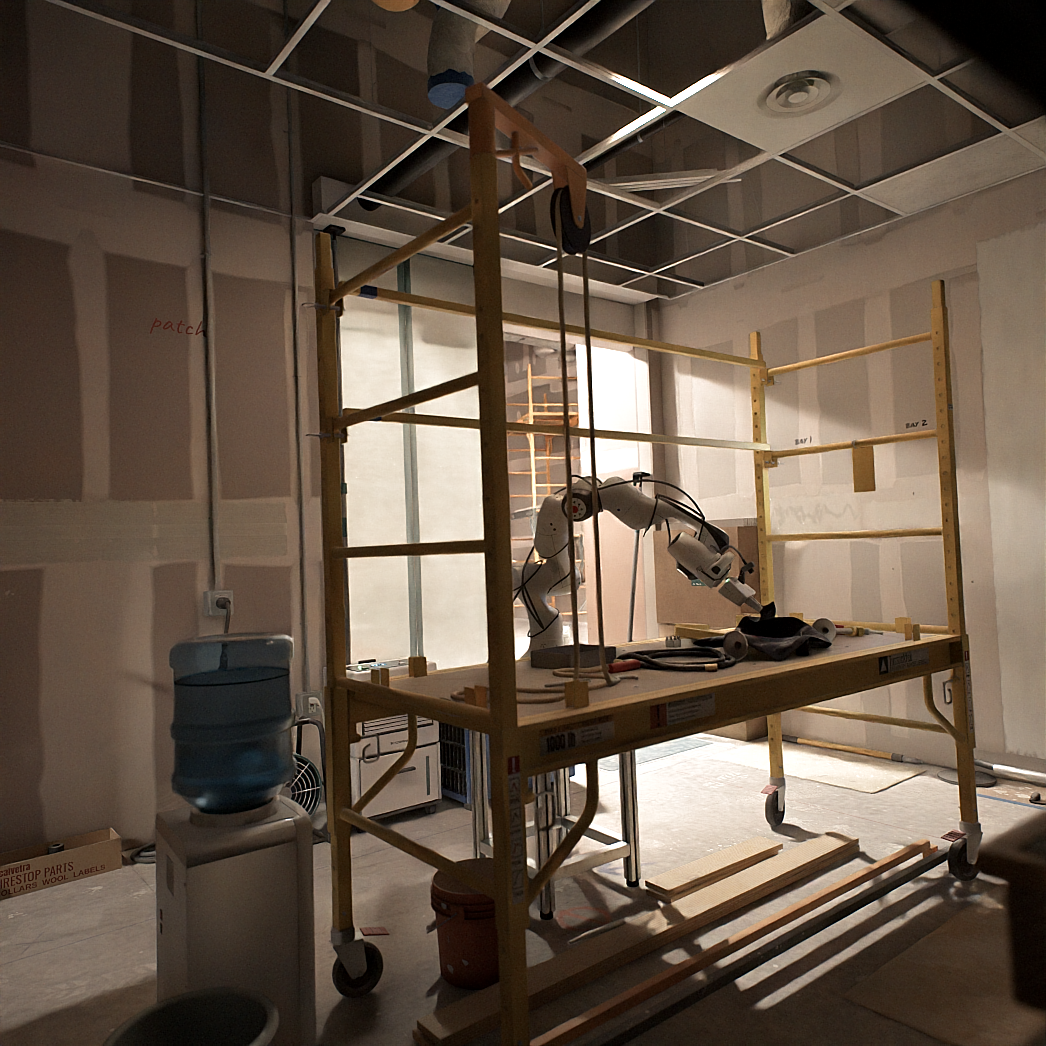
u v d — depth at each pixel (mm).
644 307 5103
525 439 12705
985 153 3327
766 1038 1801
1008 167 3464
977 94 3688
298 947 1764
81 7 2277
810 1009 1906
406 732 3320
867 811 3248
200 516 3343
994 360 3628
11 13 3033
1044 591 3482
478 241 1514
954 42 272
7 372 2957
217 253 3444
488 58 4408
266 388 3545
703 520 2468
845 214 4177
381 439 3959
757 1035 1813
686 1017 1888
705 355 2929
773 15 2788
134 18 2358
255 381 3516
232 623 3402
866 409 4092
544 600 2631
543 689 1817
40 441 3008
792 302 4416
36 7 3083
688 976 1936
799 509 4387
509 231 3964
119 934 2430
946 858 2579
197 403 3360
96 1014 2010
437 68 3336
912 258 3910
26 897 2738
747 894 2461
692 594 4706
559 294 1766
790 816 3215
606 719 1675
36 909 2638
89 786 3049
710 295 4847
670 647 2557
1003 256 3600
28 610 2958
